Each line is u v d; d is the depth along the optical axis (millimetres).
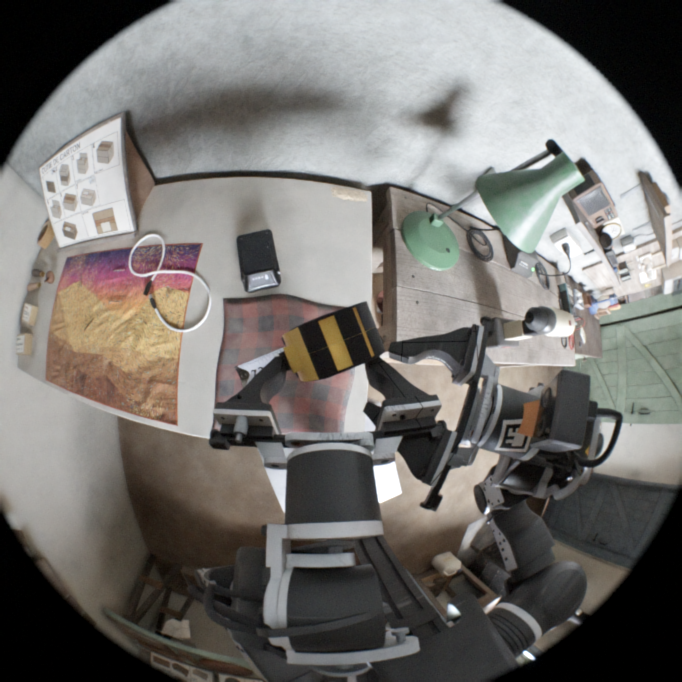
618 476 592
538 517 152
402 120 302
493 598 528
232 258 416
